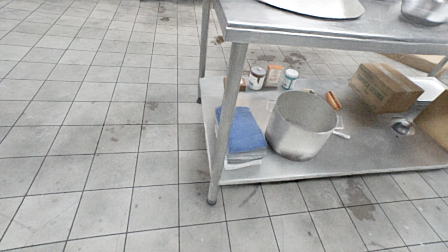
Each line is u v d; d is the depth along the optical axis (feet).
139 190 3.326
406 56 8.014
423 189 4.191
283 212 3.438
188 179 3.581
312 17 1.667
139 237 2.888
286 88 4.580
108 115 4.256
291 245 3.113
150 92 4.909
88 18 6.846
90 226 2.892
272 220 3.322
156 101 4.738
